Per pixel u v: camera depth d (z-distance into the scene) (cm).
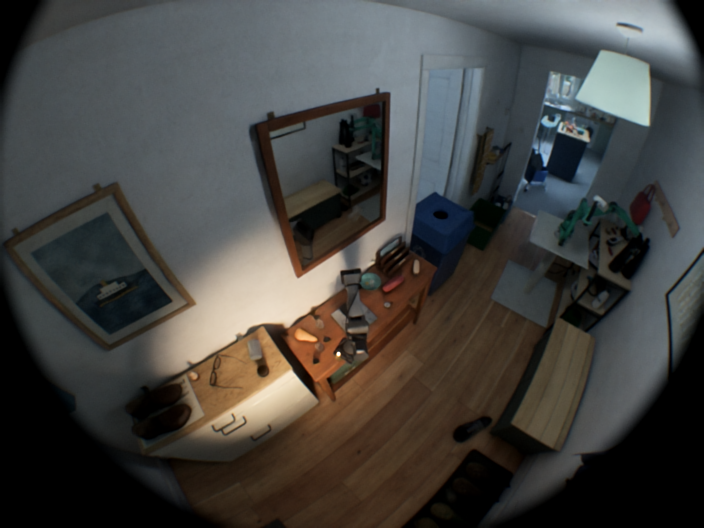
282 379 86.6
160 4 38.3
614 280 112.6
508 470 80.3
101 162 42.2
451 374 153.7
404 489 84.9
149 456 71.4
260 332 100.4
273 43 63.1
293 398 103.4
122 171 47.0
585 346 112.8
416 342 181.1
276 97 71.3
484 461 91.9
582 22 53.6
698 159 62.8
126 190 49.1
